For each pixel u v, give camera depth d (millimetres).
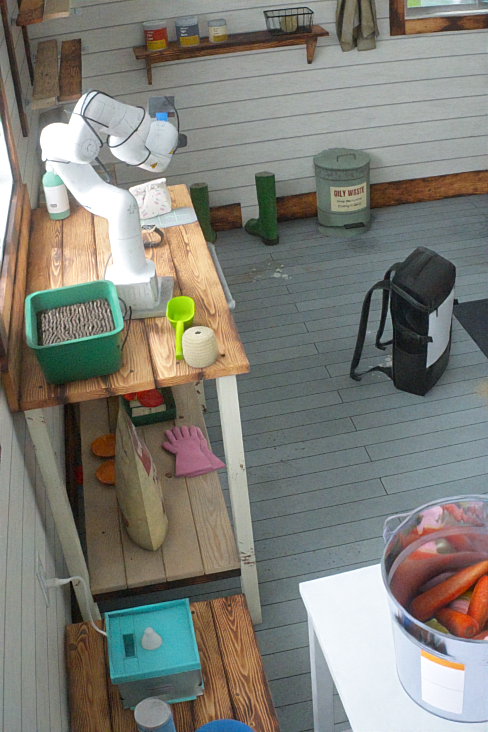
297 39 4223
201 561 2320
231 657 2015
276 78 4327
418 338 3145
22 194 2714
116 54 4115
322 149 4569
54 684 1829
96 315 2064
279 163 4565
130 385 1939
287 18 4055
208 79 4266
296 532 2741
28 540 1879
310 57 4233
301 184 4649
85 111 1921
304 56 4293
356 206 4428
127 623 1982
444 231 4479
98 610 2373
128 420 2336
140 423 2837
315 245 4448
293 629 2413
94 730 1862
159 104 2191
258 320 3861
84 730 1864
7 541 1636
